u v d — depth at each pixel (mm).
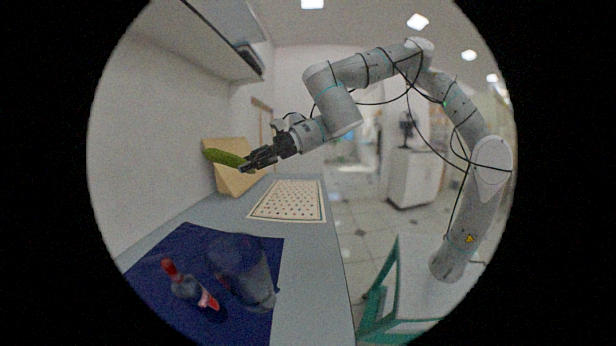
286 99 1750
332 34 1295
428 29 638
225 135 720
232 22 462
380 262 775
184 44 248
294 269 212
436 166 1274
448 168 1746
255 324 82
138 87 164
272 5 773
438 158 1254
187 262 167
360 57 270
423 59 229
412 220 1200
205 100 517
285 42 1493
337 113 299
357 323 311
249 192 616
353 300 494
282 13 912
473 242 89
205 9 288
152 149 258
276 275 194
